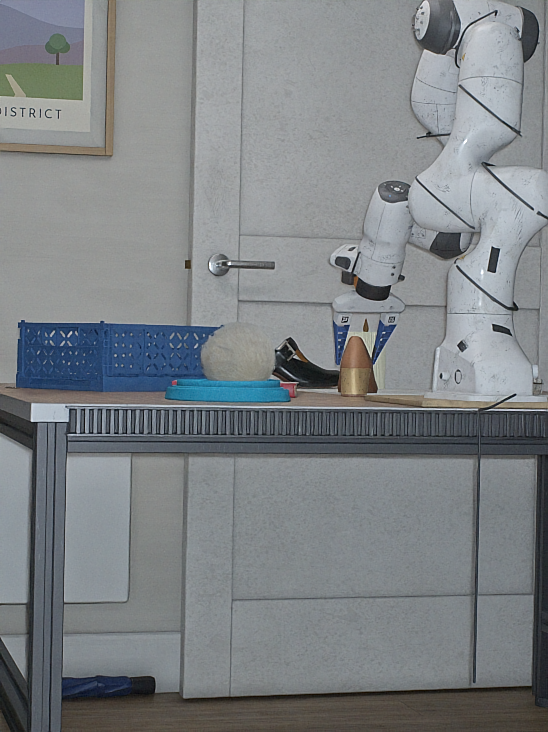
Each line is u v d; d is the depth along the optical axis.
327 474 4.107
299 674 4.083
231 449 2.674
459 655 4.193
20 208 4.037
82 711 3.885
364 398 3.043
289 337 3.692
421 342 4.167
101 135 4.072
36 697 2.605
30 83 4.030
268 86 4.054
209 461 4.017
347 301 3.251
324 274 4.087
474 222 2.900
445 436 2.716
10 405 2.870
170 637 4.123
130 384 3.302
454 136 2.922
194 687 4.015
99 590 4.007
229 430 2.632
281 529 4.078
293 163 4.074
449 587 4.195
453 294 2.906
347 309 3.259
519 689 4.243
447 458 4.189
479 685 4.208
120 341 3.283
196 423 2.619
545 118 4.235
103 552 4.008
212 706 3.968
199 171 4.001
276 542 4.075
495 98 2.897
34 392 3.125
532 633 4.245
